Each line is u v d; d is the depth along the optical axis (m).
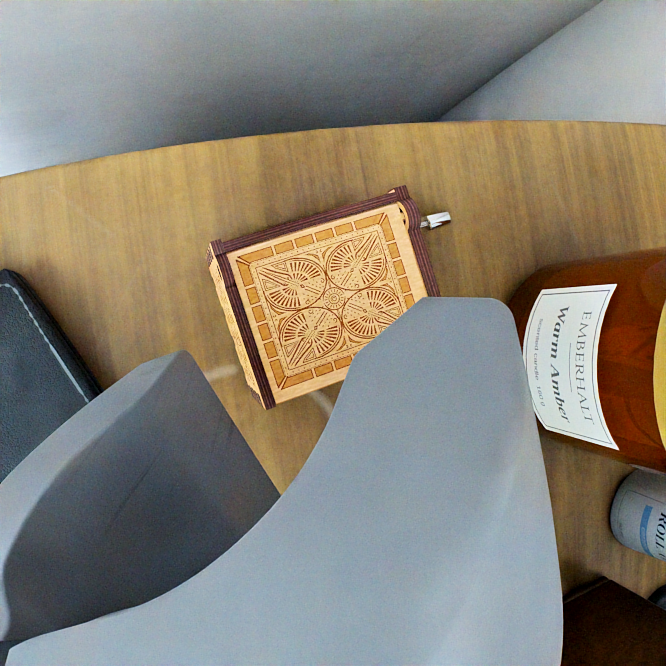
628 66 0.305
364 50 0.376
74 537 0.090
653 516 0.220
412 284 0.182
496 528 0.054
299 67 0.393
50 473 0.091
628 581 0.255
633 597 0.222
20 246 0.192
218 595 0.056
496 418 0.065
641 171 0.247
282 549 0.058
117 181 0.199
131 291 0.201
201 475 0.120
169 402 0.117
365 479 0.063
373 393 0.078
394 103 0.507
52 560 0.083
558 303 0.194
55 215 0.195
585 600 0.234
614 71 0.319
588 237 0.240
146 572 0.104
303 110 0.493
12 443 0.177
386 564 0.052
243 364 0.199
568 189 0.238
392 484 0.061
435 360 0.082
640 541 0.227
